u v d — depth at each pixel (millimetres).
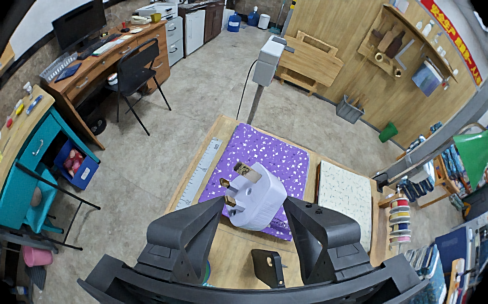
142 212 1012
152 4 1276
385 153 1853
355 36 1248
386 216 429
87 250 725
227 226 371
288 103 1896
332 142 1705
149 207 1044
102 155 1149
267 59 594
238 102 1744
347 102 1851
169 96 1632
